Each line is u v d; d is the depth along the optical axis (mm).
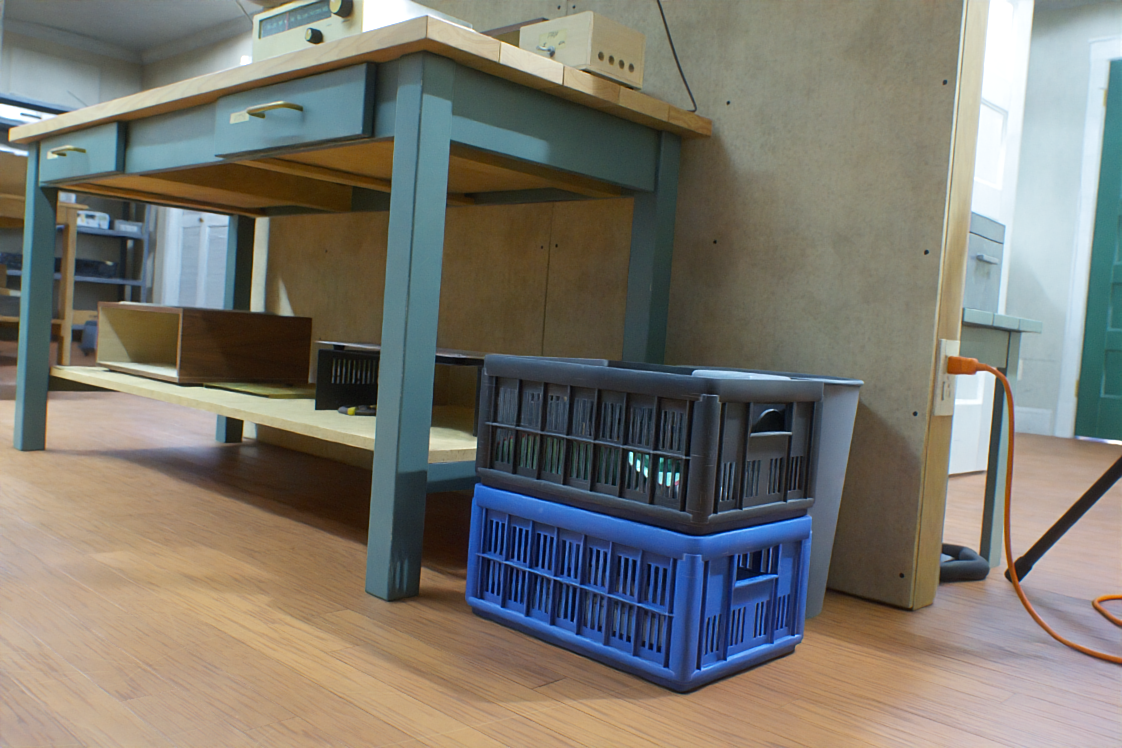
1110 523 2385
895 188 1443
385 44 1252
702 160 1685
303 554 1494
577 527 1117
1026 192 5410
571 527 1124
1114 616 1481
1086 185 5184
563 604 1140
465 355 1553
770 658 1152
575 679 1042
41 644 1029
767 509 1104
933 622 1372
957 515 2334
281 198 2149
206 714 884
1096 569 1821
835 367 1504
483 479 1240
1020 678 1155
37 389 2276
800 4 1559
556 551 1144
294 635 1117
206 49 7313
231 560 1427
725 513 1038
